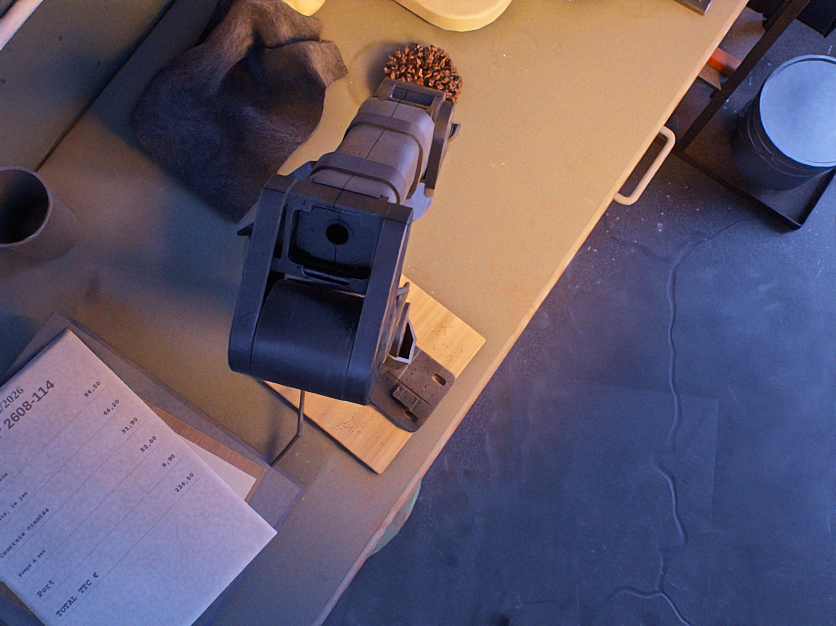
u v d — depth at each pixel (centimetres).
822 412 164.6
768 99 155.7
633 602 158.2
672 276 169.4
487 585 158.8
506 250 92.0
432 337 89.2
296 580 85.8
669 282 169.2
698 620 157.7
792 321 167.8
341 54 96.1
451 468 162.7
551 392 165.3
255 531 81.3
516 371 166.0
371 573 159.2
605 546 160.1
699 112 175.3
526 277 91.5
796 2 115.9
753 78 176.5
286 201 48.4
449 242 92.2
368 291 47.9
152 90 89.9
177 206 92.9
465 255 91.9
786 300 168.6
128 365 84.4
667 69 95.8
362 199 49.3
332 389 49.6
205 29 96.2
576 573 159.2
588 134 94.4
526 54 96.1
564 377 165.8
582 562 159.5
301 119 94.1
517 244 92.1
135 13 93.1
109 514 81.3
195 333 90.4
